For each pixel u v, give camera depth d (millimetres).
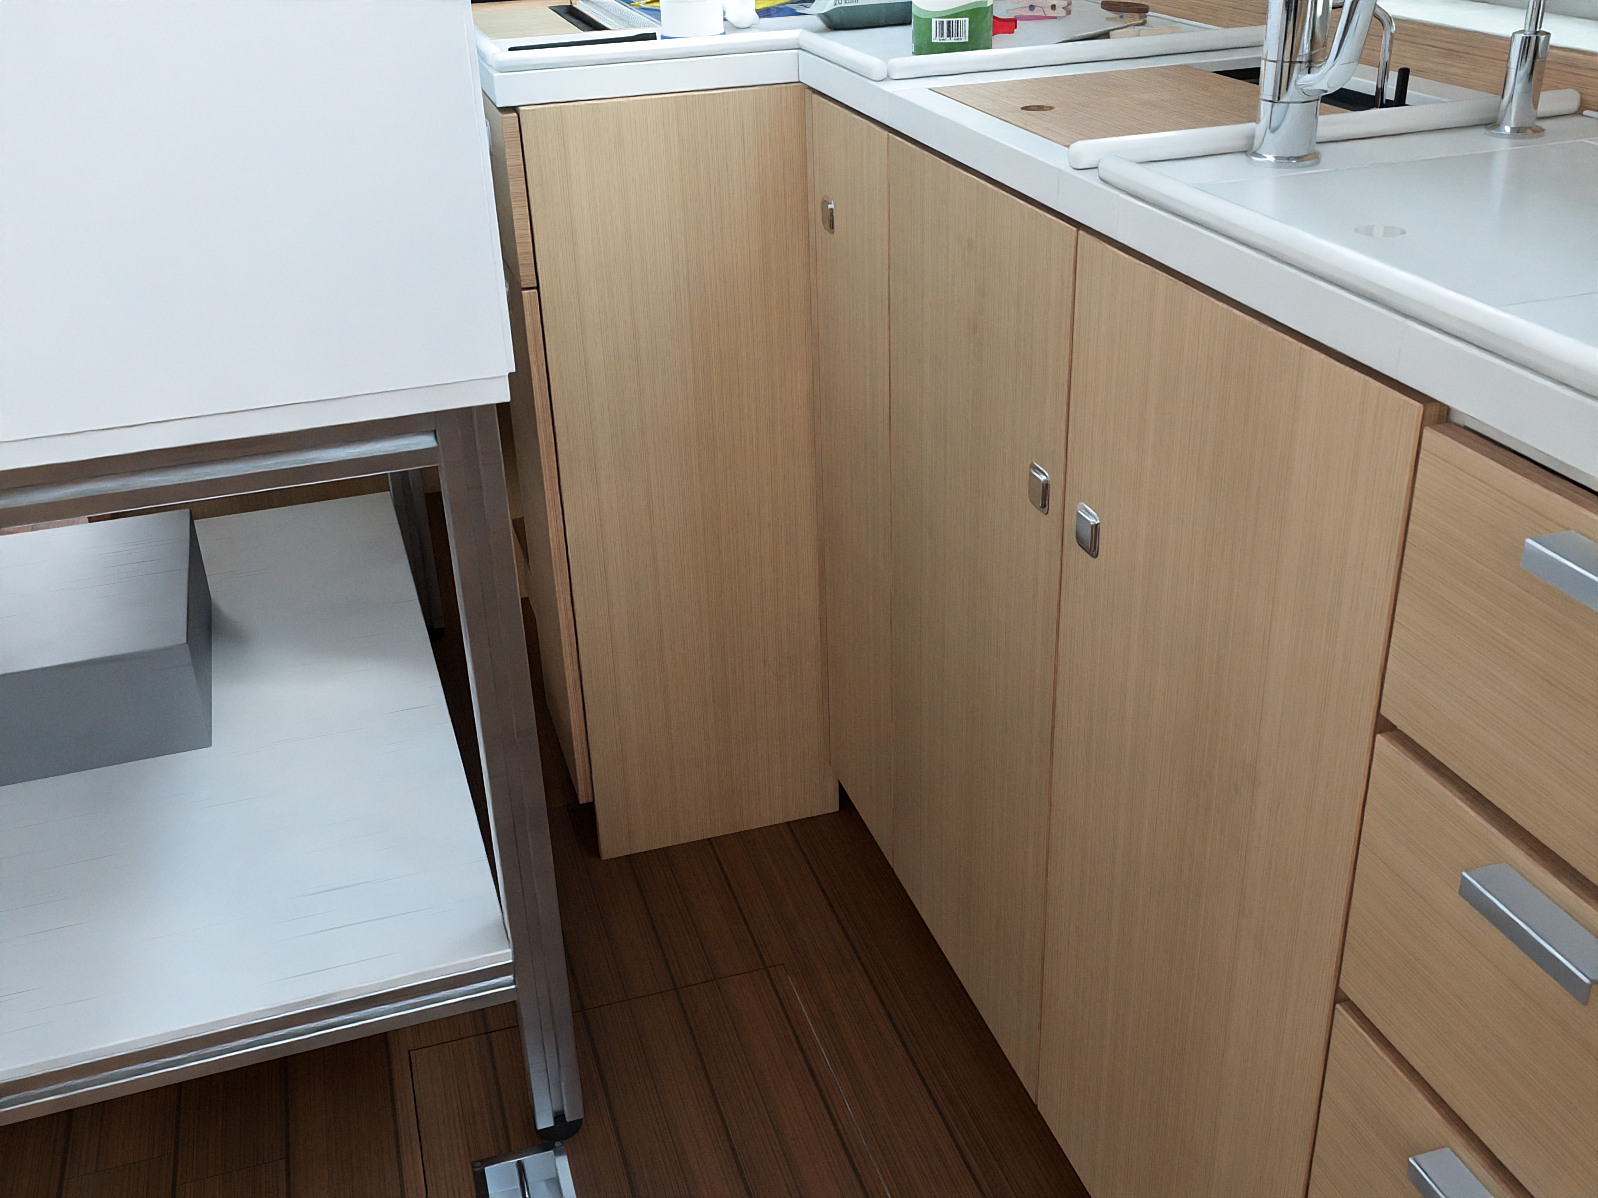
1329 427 823
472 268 1122
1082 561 1135
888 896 1823
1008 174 1145
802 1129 1513
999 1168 1463
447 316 1131
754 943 1757
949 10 1439
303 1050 1376
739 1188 1453
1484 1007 779
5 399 1063
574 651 1774
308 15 1022
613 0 2037
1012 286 1175
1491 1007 774
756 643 1838
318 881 1498
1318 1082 942
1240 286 878
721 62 1554
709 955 1742
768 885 1849
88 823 1598
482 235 1115
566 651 1771
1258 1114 1019
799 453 1750
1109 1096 1249
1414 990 833
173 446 1116
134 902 1480
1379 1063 876
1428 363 737
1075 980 1277
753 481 1748
